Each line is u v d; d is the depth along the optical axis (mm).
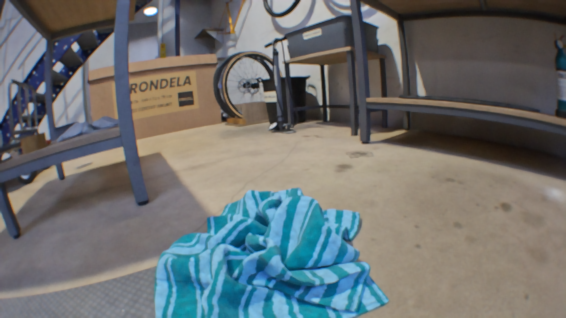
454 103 664
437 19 1018
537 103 633
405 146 968
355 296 243
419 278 257
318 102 2065
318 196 568
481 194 439
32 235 327
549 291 104
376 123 1628
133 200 594
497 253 240
